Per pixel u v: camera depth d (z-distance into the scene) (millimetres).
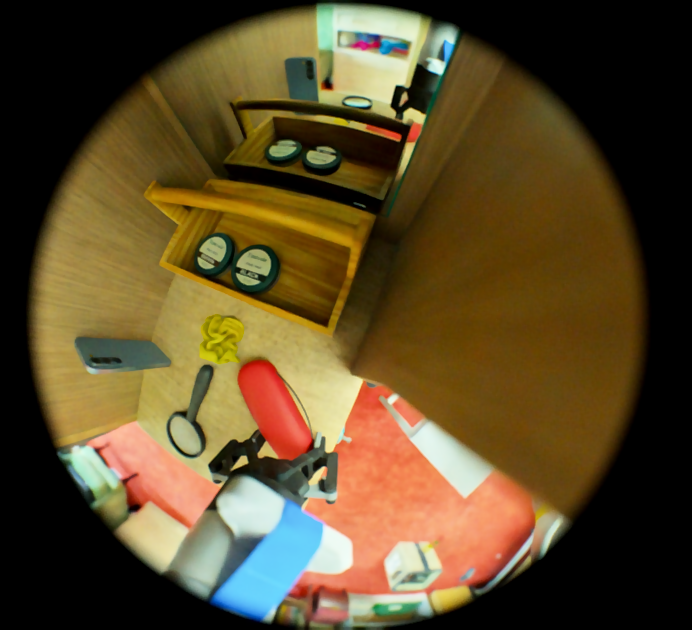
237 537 60
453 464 509
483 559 780
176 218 196
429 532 879
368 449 984
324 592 684
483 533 850
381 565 823
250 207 137
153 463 901
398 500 931
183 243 228
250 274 247
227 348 260
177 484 890
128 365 167
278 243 278
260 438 218
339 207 215
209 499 890
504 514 875
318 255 276
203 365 246
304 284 270
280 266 268
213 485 912
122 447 893
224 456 162
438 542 813
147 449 915
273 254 253
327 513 912
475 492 927
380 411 1016
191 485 898
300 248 277
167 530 691
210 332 243
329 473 157
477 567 760
